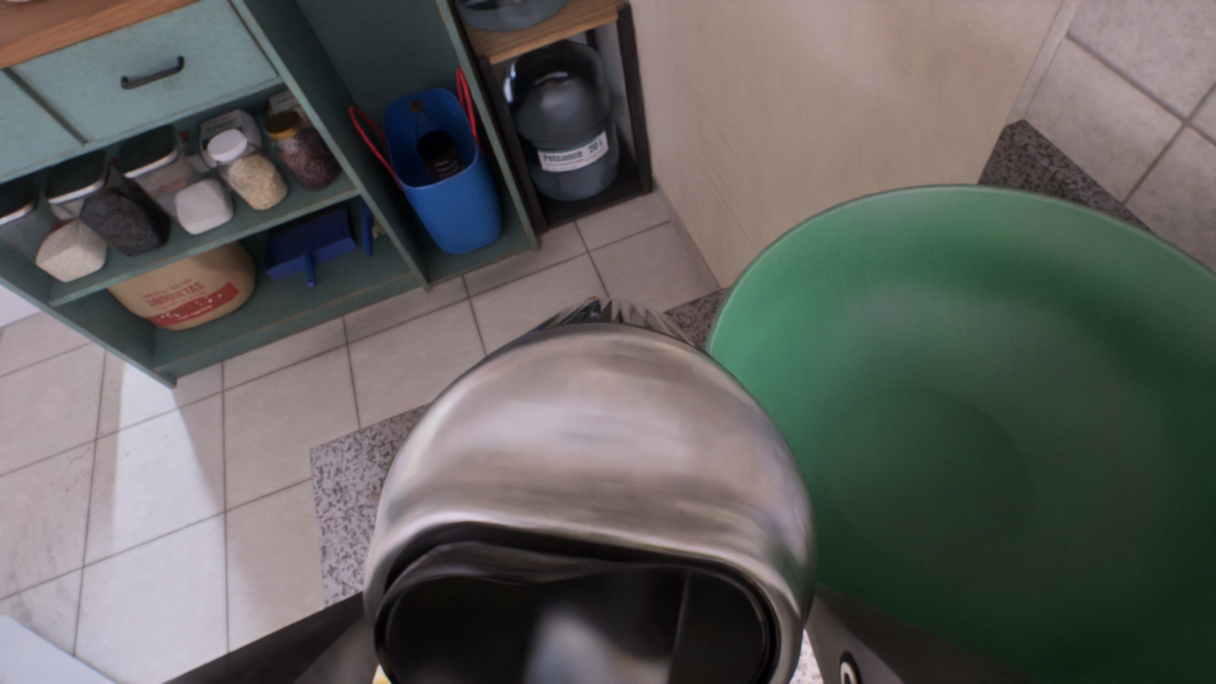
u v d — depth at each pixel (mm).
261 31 1111
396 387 1628
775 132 929
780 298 426
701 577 85
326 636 93
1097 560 365
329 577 461
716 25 988
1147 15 376
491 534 85
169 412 1700
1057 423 415
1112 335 395
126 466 1632
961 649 87
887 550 407
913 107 614
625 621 82
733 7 908
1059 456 409
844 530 413
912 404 453
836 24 684
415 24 1600
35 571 1519
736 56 960
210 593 1423
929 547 404
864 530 415
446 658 78
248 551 1461
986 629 353
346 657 95
